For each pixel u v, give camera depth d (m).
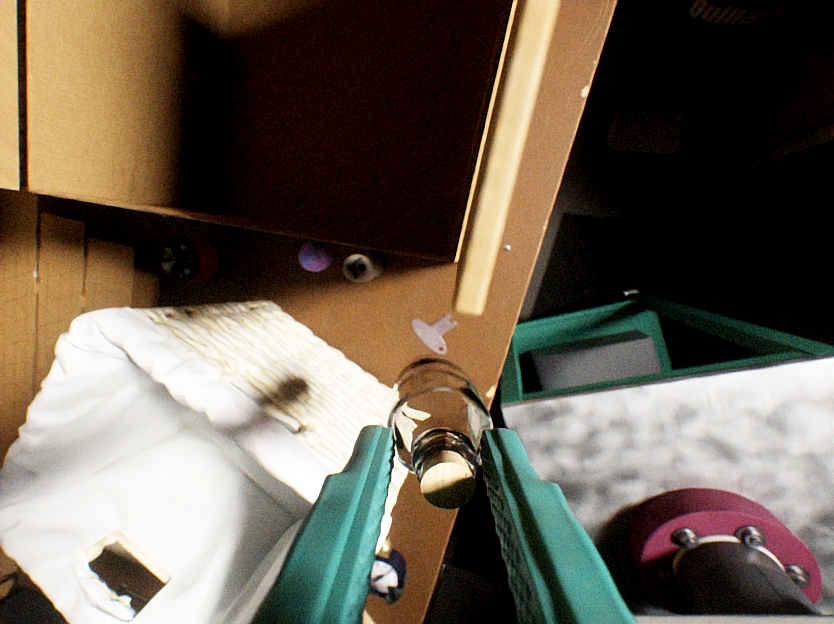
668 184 1.090
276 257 0.444
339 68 0.388
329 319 0.439
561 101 0.345
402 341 0.420
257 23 0.403
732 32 0.732
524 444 0.511
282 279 0.447
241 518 0.416
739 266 1.075
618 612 0.059
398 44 0.370
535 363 0.948
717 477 0.456
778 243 1.046
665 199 1.098
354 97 0.389
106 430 0.345
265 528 0.424
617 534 0.497
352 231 0.411
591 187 1.142
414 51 0.367
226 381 0.266
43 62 0.269
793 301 1.057
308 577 0.066
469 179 0.200
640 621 0.348
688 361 1.145
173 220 0.474
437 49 0.361
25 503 0.326
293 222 0.428
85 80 0.297
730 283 1.086
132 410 0.357
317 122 0.403
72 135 0.297
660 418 0.462
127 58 0.322
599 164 1.127
